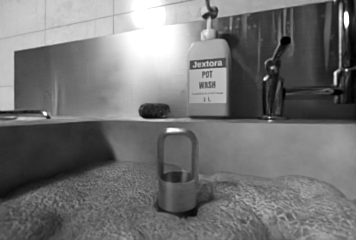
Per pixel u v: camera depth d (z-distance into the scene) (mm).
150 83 492
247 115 416
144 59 497
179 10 491
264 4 425
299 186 212
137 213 166
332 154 234
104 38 539
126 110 516
